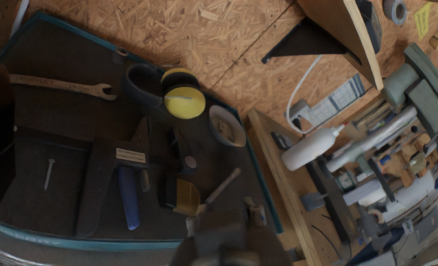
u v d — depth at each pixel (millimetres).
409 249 2096
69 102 292
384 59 702
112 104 355
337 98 848
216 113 584
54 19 345
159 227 282
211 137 522
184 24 481
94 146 259
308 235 491
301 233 507
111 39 466
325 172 805
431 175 1842
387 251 2168
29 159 206
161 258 300
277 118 877
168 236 283
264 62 621
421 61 526
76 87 309
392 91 647
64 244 205
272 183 654
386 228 796
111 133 319
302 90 766
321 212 639
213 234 115
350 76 752
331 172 829
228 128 601
